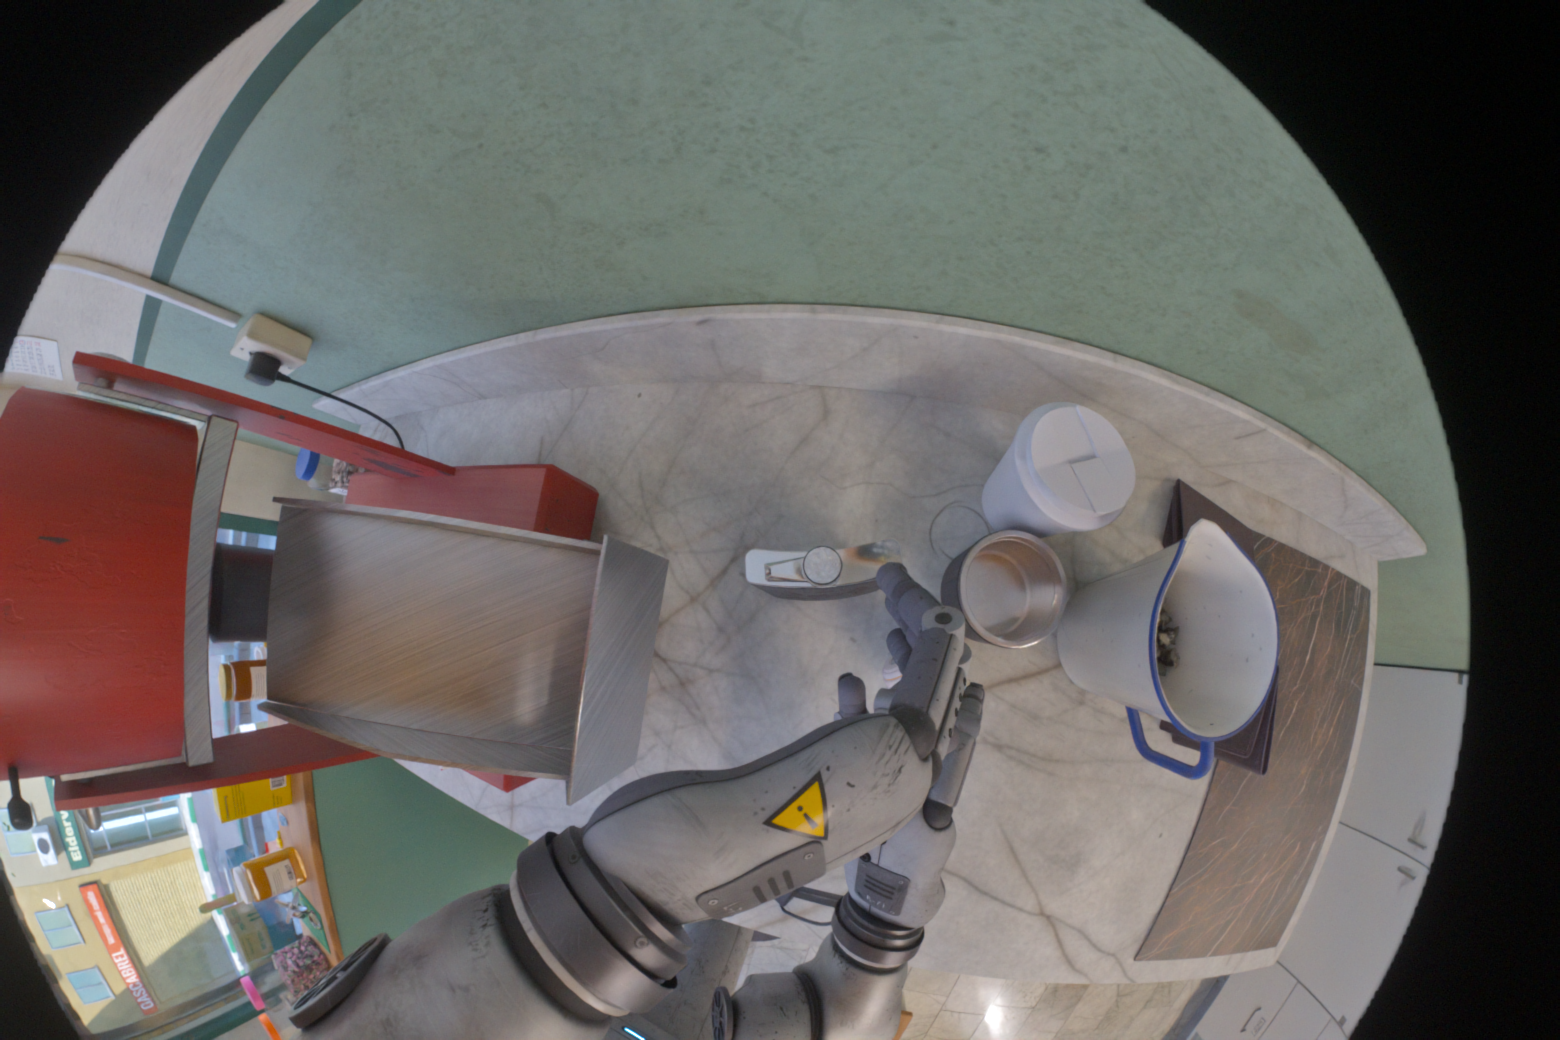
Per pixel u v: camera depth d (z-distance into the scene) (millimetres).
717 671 374
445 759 230
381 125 97
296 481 867
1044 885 283
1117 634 200
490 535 258
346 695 238
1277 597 206
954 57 63
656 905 102
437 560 254
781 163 143
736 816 104
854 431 338
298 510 213
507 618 274
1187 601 205
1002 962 289
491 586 268
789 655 355
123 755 102
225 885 3718
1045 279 163
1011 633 281
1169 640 219
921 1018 1012
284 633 218
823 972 227
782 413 356
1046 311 187
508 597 273
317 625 227
